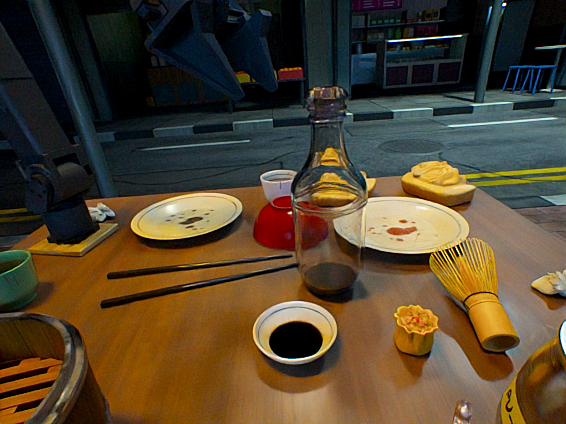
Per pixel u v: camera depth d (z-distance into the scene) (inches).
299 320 12.97
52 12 55.59
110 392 10.94
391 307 13.67
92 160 66.22
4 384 7.76
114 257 18.91
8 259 16.02
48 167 17.25
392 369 10.99
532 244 17.12
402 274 15.63
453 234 17.42
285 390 10.57
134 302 15.11
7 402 7.32
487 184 98.36
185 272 17.05
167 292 15.42
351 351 11.79
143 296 15.17
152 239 20.58
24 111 16.60
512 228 18.73
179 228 21.37
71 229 19.60
